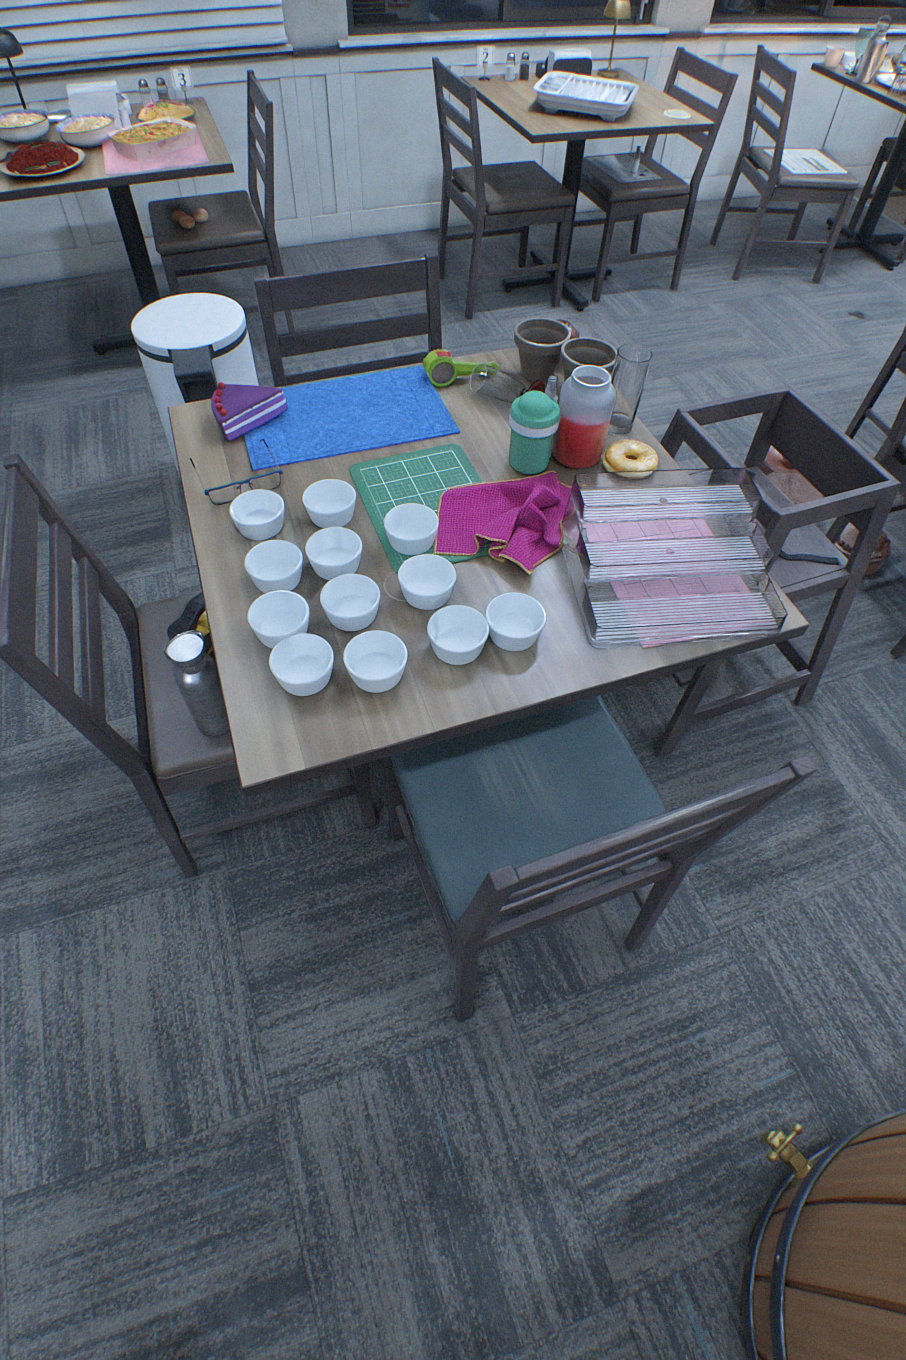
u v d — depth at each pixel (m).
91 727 1.115
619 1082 1.406
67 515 2.325
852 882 1.665
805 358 3.051
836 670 2.040
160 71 2.823
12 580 1.015
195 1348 1.142
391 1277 1.211
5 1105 1.342
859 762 1.860
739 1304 1.198
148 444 2.555
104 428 2.606
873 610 2.184
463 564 1.195
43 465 2.473
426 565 1.156
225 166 2.236
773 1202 1.206
